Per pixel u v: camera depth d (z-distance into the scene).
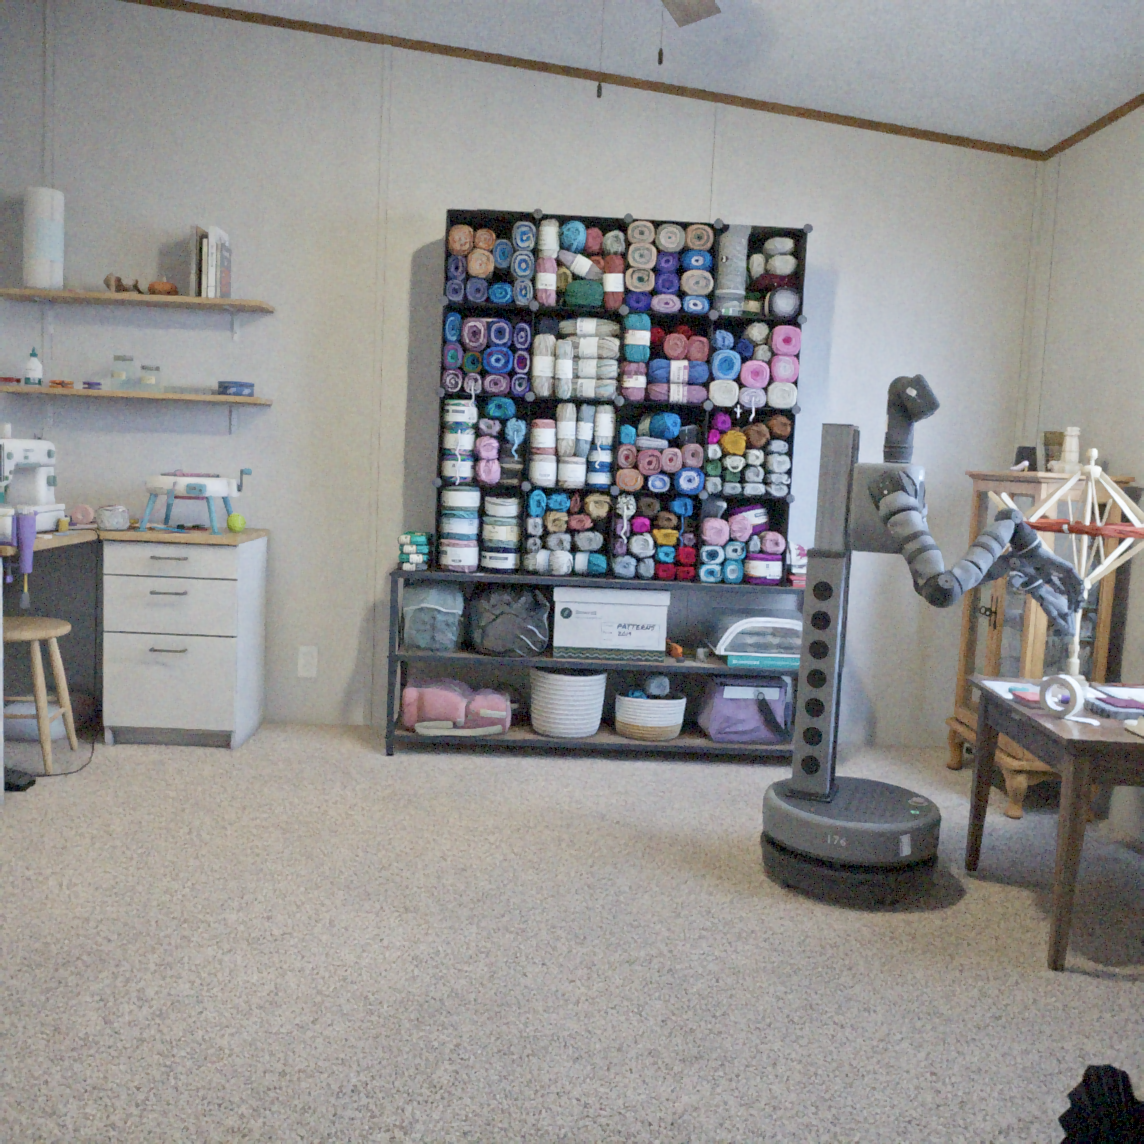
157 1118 1.691
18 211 3.964
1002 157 4.055
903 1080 1.895
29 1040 1.886
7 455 3.250
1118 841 3.224
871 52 3.423
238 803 3.211
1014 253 4.092
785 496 3.853
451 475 3.740
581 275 3.730
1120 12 2.899
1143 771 2.302
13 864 2.662
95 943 2.269
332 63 3.947
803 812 2.685
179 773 3.465
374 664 4.170
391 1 3.628
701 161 4.023
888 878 2.615
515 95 3.979
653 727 3.842
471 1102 1.778
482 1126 1.713
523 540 3.768
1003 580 3.577
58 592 4.064
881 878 2.612
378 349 4.049
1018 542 2.479
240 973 2.178
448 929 2.427
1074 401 3.765
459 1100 1.780
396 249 4.020
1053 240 3.966
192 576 3.678
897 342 4.111
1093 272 3.667
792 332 3.709
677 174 4.025
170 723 3.725
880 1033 2.052
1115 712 2.469
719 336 3.731
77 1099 1.728
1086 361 3.692
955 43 3.259
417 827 3.080
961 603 4.218
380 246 4.012
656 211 4.036
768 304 3.727
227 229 3.994
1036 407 4.041
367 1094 1.778
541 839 3.029
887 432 2.700
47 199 3.804
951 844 3.135
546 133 3.996
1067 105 3.585
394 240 4.017
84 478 4.067
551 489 4.047
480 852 2.907
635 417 3.959
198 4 3.904
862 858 2.609
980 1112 1.805
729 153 4.023
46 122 3.931
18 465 3.313
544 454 3.751
